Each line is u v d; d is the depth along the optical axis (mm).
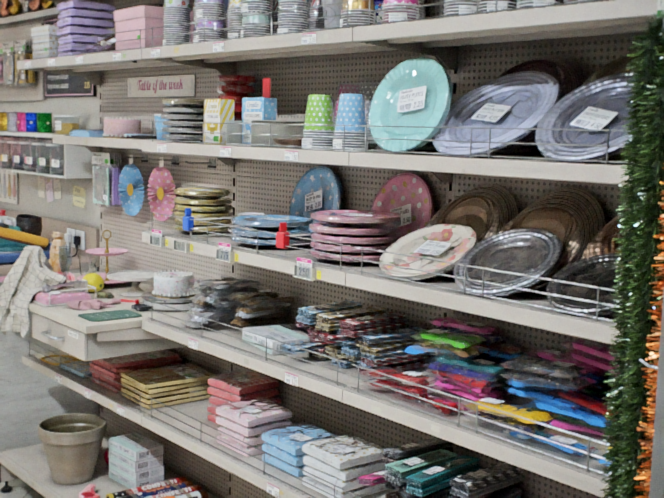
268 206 3059
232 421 2775
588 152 1746
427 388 2076
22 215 4444
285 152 2388
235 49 2534
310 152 2312
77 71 3787
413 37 2161
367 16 2225
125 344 3044
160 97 3686
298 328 2961
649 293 1485
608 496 1622
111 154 3758
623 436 1611
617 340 1618
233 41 2539
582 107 1893
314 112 2369
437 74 2092
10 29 4751
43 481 3520
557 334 2204
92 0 3851
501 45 2280
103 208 3970
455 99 2404
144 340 3087
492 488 2205
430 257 2197
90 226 4233
